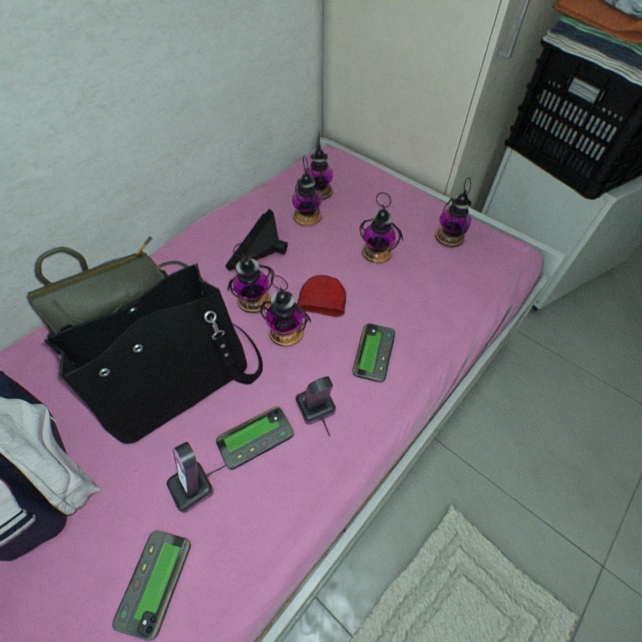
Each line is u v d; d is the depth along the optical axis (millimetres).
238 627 698
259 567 752
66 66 871
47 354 1017
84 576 744
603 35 1031
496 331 1089
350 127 1511
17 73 816
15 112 848
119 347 722
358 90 1391
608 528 1247
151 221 1245
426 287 1147
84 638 692
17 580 740
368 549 1213
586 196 1216
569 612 1113
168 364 793
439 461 1364
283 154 1524
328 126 1581
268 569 747
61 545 773
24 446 642
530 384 1531
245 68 1202
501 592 1143
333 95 1475
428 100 1246
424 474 1339
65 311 873
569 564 1192
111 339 838
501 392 1511
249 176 1453
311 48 1349
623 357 1599
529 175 1450
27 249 1015
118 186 1104
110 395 747
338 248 1236
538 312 1727
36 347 1027
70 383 690
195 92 1125
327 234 1271
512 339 1648
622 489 1313
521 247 1234
